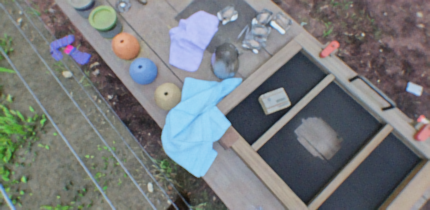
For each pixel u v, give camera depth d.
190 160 0.618
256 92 0.644
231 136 0.588
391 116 0.594
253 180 0.611
